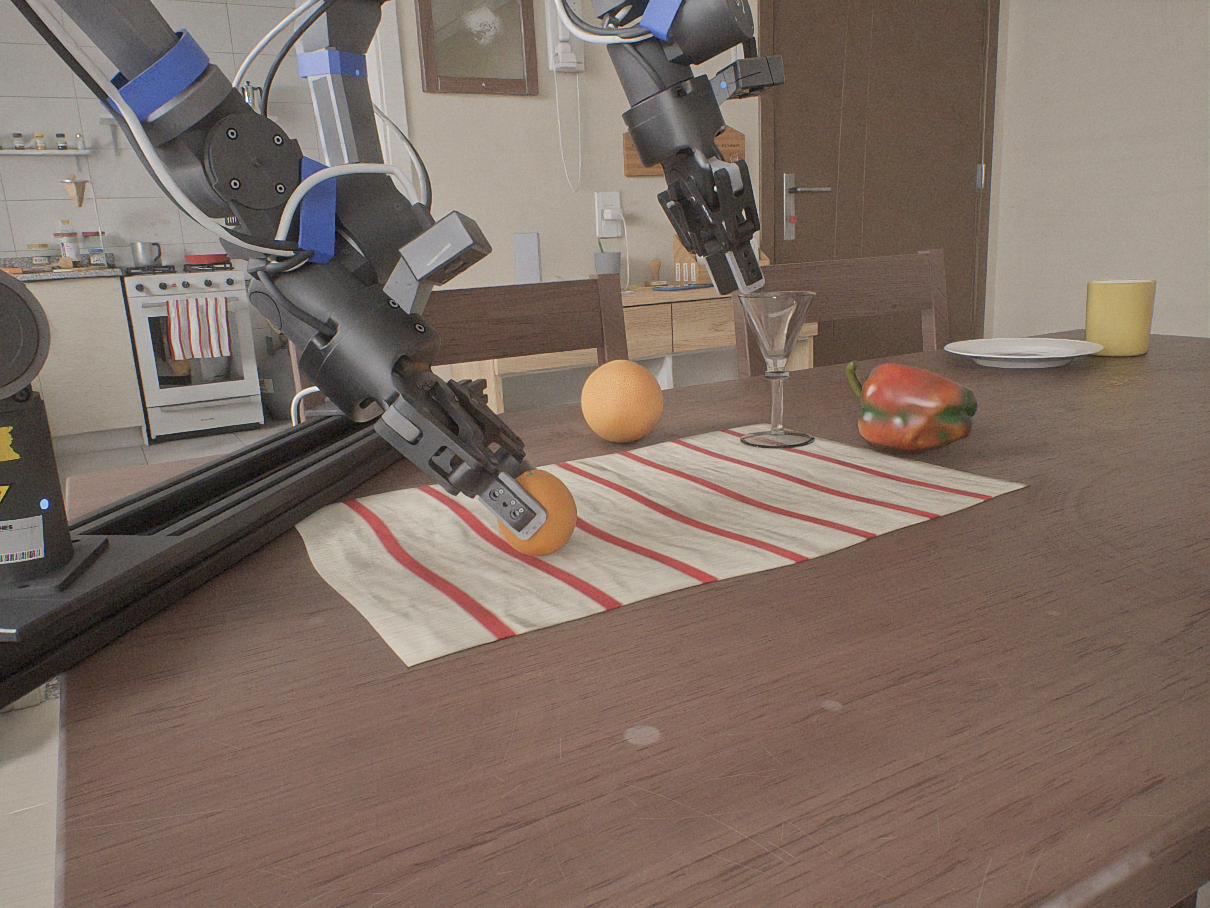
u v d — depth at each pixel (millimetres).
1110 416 867
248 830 311
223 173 494
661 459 783
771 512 625
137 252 4862
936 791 314
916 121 3015
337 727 375
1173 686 374
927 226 3127
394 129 952
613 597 491
